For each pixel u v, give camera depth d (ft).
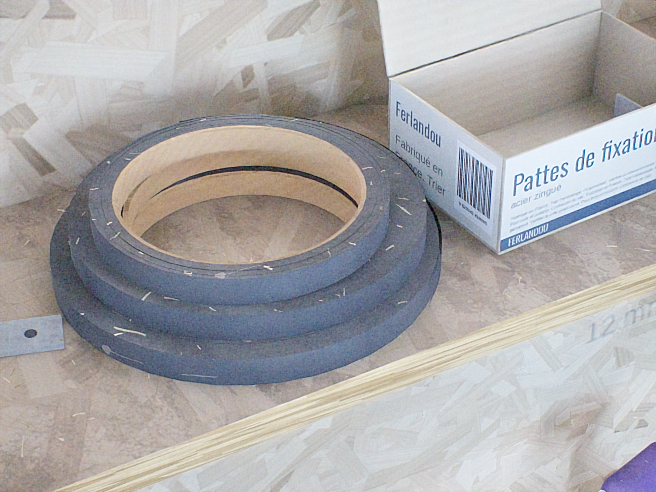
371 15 2.837
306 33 2.780
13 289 2.424
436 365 2.314
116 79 2.620
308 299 2.234
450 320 2.348
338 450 3.424
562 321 2.419
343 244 2.267
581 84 2.892
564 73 2.849
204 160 2.605
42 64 2.530
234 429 2.157
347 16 2.809
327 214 2.598
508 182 2.414
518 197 2.446
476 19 2.677
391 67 2.607
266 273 2.206
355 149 2.495
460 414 3.585
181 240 2.536
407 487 3.623
